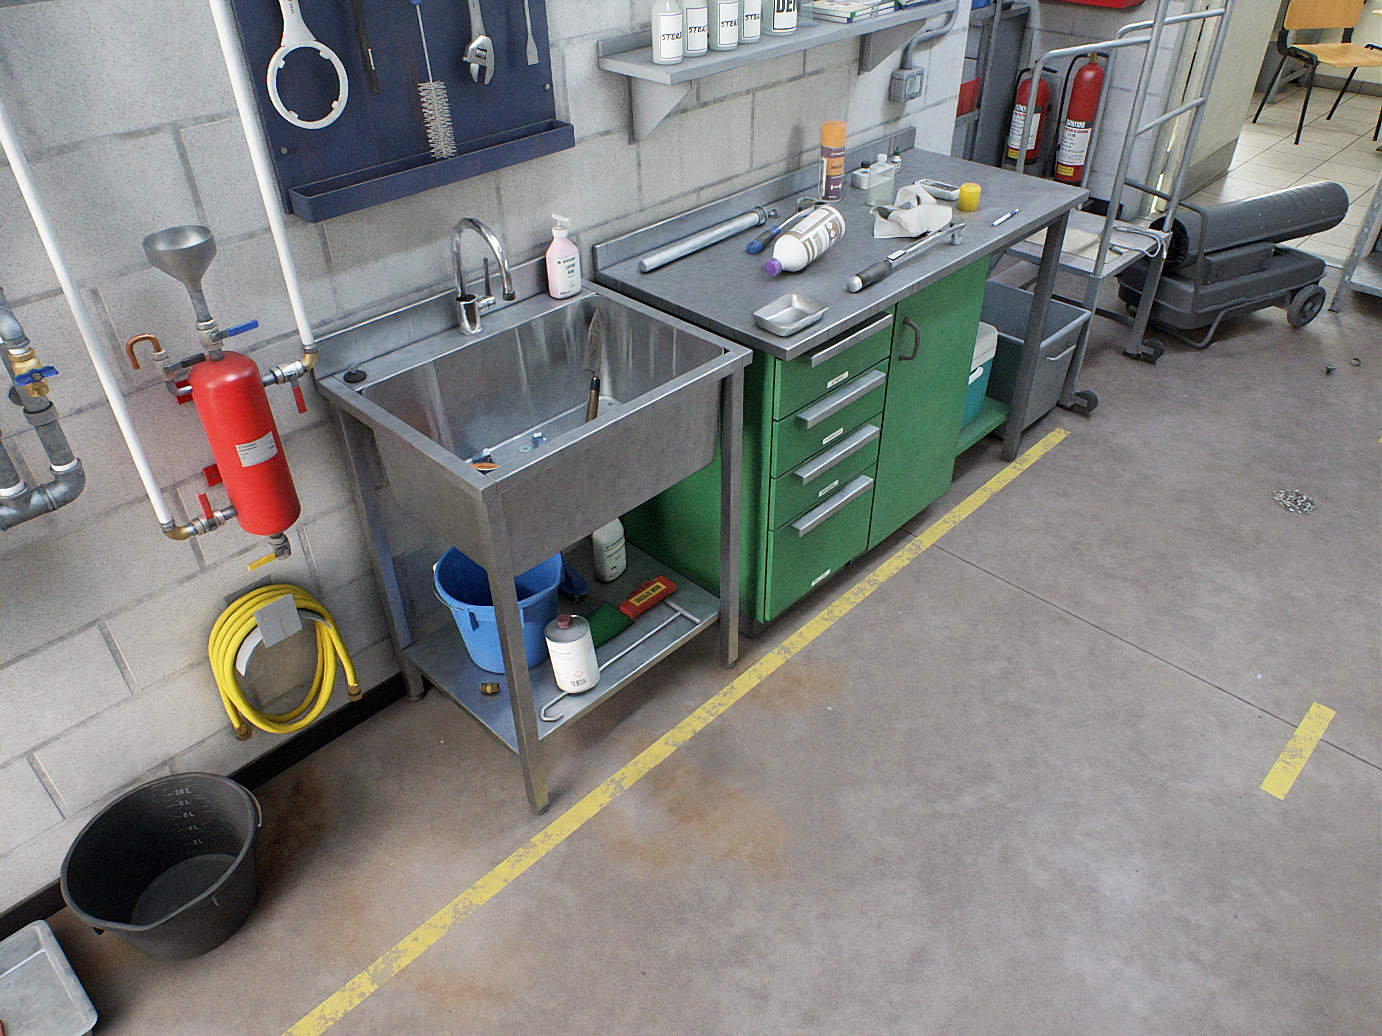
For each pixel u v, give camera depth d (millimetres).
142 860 2051
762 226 2583
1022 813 2201
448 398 2083
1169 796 2234
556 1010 1862
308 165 1764
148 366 1721
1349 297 4300
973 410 3144
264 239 1774
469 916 2017
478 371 2113
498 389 2170
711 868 2099
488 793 2259
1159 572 2852
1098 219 3695
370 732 2407
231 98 1638
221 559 1978
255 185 1724
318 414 2000
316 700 2308
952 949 1950
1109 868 2090
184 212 1659
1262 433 3436
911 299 2386
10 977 1921
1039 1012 1850
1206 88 3290
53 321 1585
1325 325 4089
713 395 2059
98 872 1952
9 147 1351
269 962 1943
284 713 2256
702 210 2536
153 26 1516
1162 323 4119
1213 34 4624
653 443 1985
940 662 2575
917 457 2775
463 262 2098
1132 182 3714
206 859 2124
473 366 2099
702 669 2564
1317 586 2797
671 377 2202
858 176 2797
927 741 2367
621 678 2287
